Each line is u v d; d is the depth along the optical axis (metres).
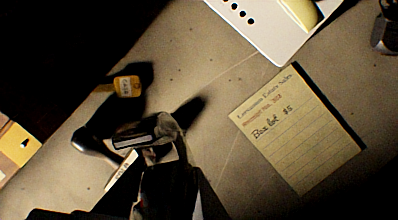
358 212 0.630
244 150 0.547
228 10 0.479
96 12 0.509
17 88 0.485
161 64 0.523
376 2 0.504
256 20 0.482
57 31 0.515
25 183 0.560
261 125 0.537
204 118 0.538
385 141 0.542
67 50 0.520
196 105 0.534
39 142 0.438
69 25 0.513
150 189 0.281
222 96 0.531
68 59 0.522
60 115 0.512
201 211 0.230
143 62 0.522
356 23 0.510
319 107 0.531
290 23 0.482
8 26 0.514
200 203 0.239
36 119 0.466
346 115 0.535
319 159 0.547
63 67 0.525
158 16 0.510
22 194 0.563
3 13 0.505
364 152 0.546
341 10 0.506
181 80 0.527
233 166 0.552
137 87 0.522
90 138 0.519
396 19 0.463
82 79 0.528
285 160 0.547
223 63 0.522
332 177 0.554
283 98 0.529
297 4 0.423
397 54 0.488
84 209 0.567
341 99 0.531
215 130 0.541
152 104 0.534
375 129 0.539
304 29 0.455
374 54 0.518
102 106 0.535
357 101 0.531
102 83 0.529
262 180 0.556
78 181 0.558
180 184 0.296
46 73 0.518
